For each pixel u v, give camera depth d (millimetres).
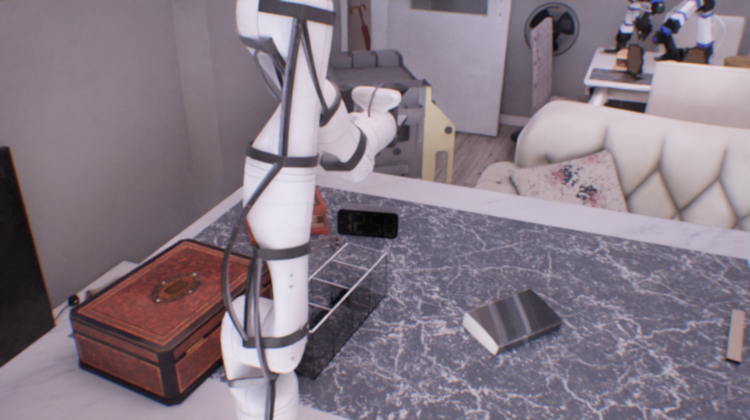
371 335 1361
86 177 2252
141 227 2568
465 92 4909
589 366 1279
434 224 1804
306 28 747
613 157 2632
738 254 1671
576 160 2637
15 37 1898
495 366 1277
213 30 2515
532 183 2605
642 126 2591
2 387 1217
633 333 1374
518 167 2814
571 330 1381
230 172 2806
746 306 1464
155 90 2503
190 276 1331
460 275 1571
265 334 845
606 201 2525
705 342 1349
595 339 1355
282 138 778
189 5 2467
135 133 2441
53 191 2128
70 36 2082
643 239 1737
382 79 2870
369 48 5575
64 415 1154
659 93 3242
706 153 2500
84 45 2141
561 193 2560
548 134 2699
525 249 1684
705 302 1477
